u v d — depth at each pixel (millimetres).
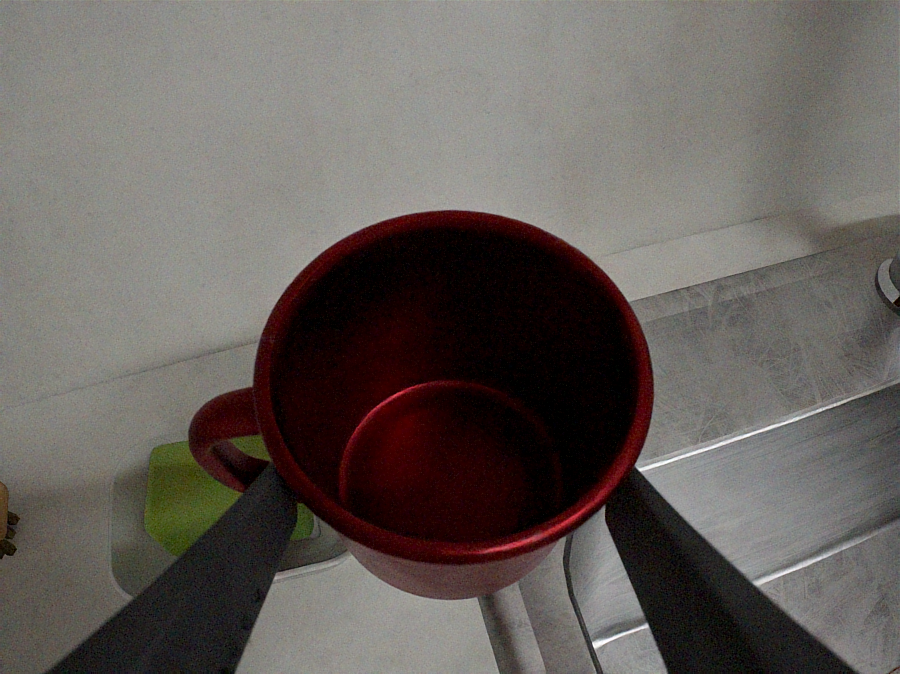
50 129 262
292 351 162
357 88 289
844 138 382
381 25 270
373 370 216
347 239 168
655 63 315
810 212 416
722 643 84
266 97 281
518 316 197
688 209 397
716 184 387
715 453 322
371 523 132
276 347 153
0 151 261
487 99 310
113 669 73
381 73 287
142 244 319
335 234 347
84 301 334
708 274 388
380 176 327
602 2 284
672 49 311
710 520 383
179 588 93
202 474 282
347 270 171
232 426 157
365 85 289
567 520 132
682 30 304
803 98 351
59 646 276
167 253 327
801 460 359
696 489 345
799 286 373
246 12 251
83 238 307
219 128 286
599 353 171
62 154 272
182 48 254
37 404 371
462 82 300
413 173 331
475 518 209
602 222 388
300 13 257
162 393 368
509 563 161
